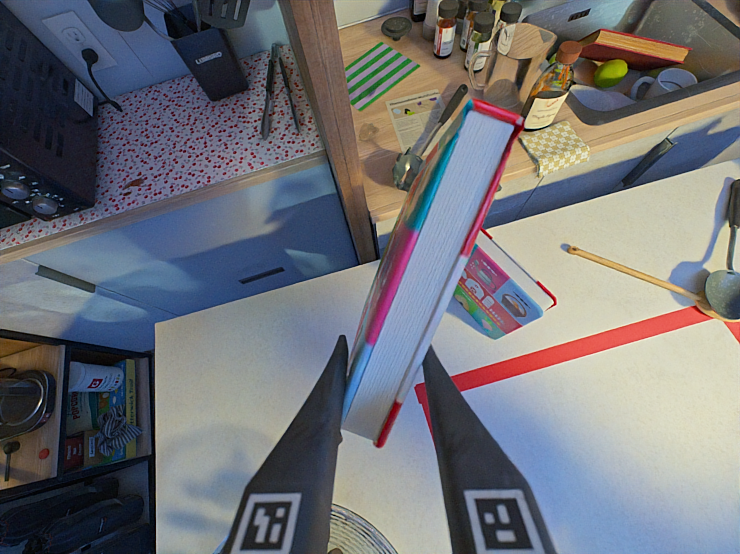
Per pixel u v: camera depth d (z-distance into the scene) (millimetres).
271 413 548
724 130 771
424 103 719
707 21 738
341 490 497
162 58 788
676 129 697
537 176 647
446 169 126
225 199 743
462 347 558
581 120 659
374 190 646
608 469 474
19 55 603
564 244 609
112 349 1319
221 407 560
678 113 644
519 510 83
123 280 913
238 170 697
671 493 457
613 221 616
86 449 1197
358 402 154
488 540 78
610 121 651
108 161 745
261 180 703
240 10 597
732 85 656
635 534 445
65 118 663
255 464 522
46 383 1027
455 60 759
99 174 732
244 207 787
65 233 682
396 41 804
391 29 767
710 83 660
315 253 1109
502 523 81
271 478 98
